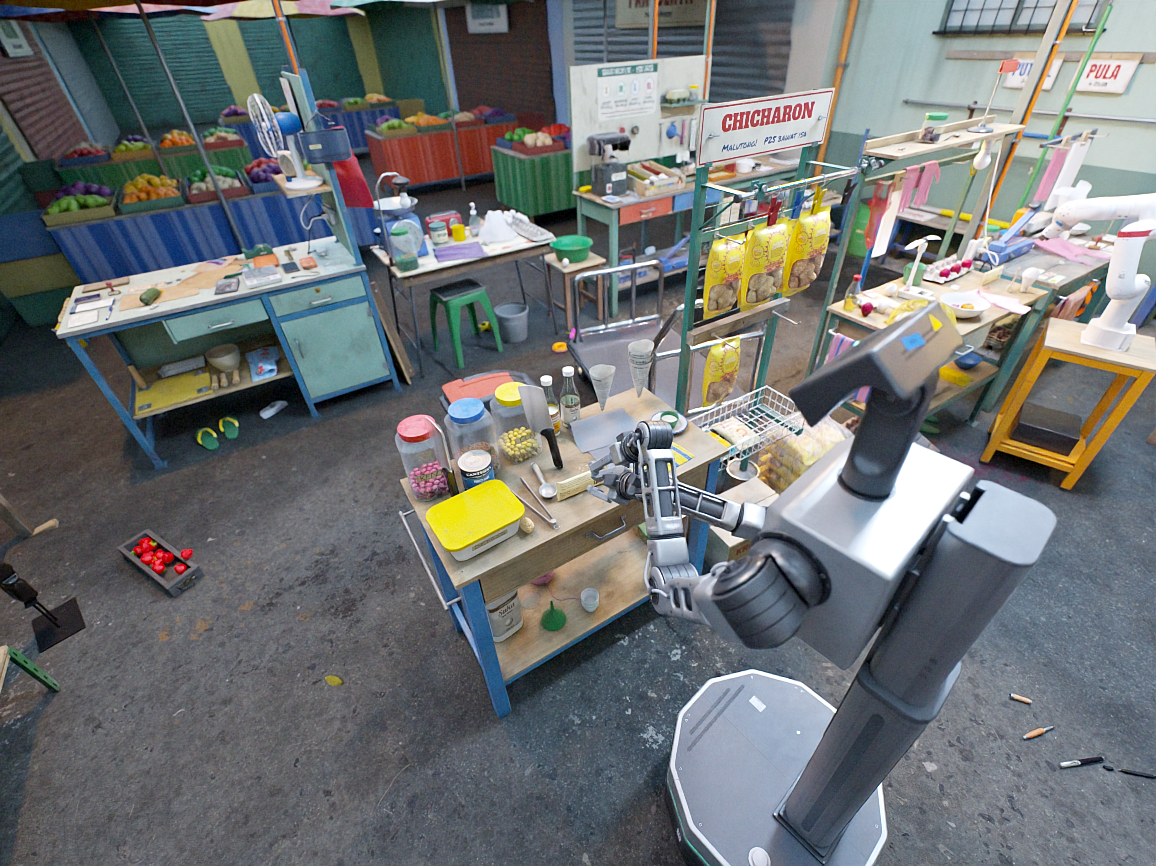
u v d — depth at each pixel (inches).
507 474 60.59
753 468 93.87
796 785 46.96
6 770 64.59
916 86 165.14
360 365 120.86
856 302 88.89
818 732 55.04
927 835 56.13
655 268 163.99
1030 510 26.19
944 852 54.94
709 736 55.12
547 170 212.92
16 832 59.43
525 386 55.80
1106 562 82.44
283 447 113.37
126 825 59.57
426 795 60.80
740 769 52.60
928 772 60.74
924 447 35.87
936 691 31.32
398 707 68.84
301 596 83.04
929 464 31.57
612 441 64.45
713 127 52.80
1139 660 70.07
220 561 89.22
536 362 137.91
